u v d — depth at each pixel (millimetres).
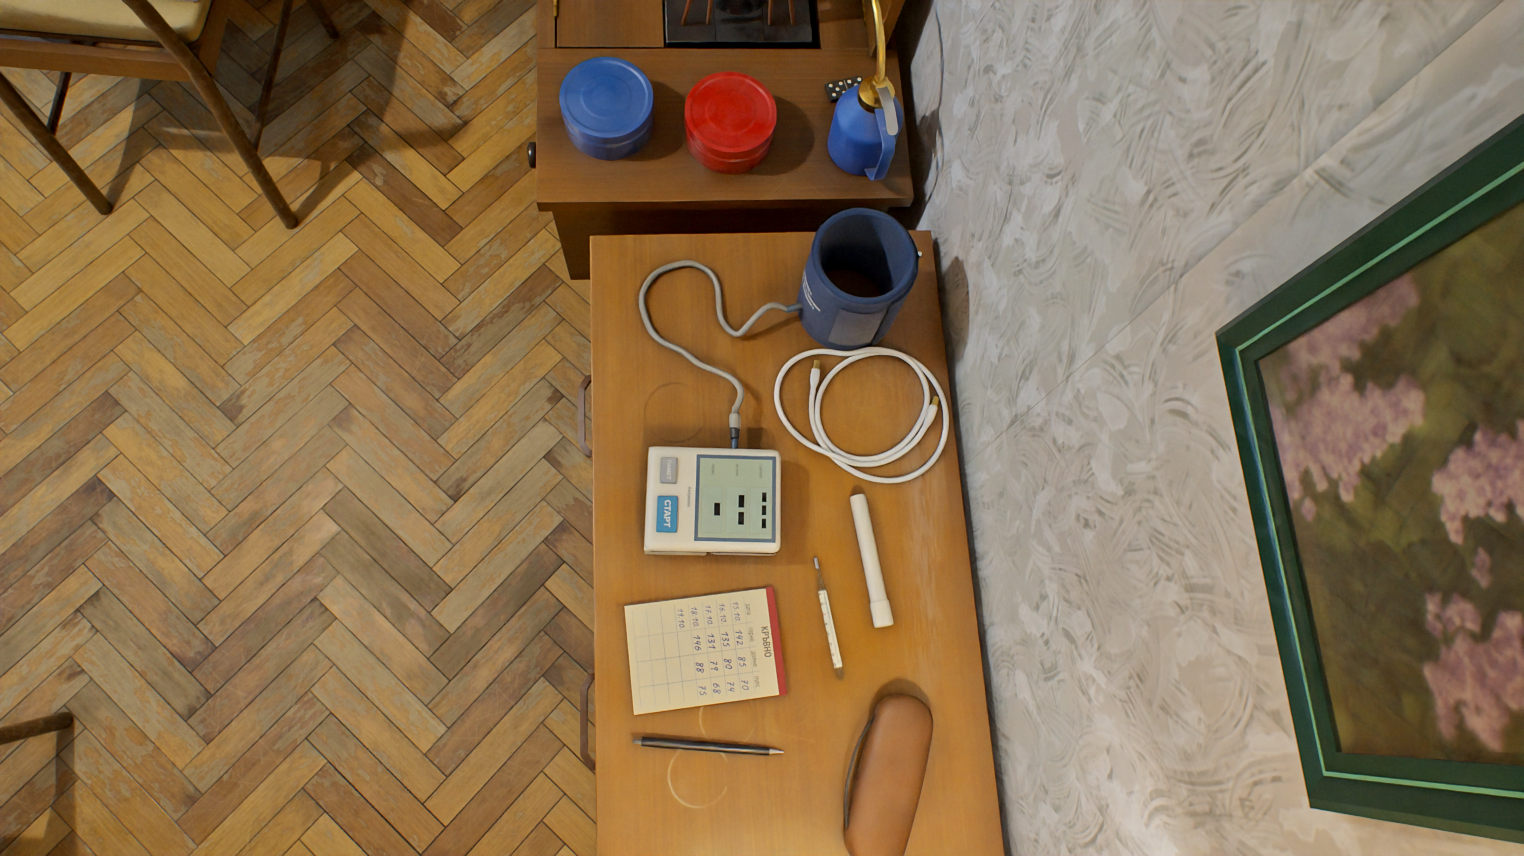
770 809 908
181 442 1748
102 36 1479
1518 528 338
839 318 958
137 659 1640
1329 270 420
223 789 1596
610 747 912
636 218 1158
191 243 1854
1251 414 485
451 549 1735
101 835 1562
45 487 1706
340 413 1786
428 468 1772
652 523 938
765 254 1068
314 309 1838
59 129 1897
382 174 1928
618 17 1161
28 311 1791
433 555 1729
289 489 1740
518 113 1993
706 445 1002
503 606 1715
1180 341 583
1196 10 552
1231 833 547
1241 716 533
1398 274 387
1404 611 393
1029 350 831
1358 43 424
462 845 1602
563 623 1715
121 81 1937
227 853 1570
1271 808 509
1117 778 690
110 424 1746
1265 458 475
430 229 1903
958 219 1022
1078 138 717
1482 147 339
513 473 1782
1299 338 453
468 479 1772
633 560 962
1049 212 777
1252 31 500
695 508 945
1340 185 438
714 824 901
